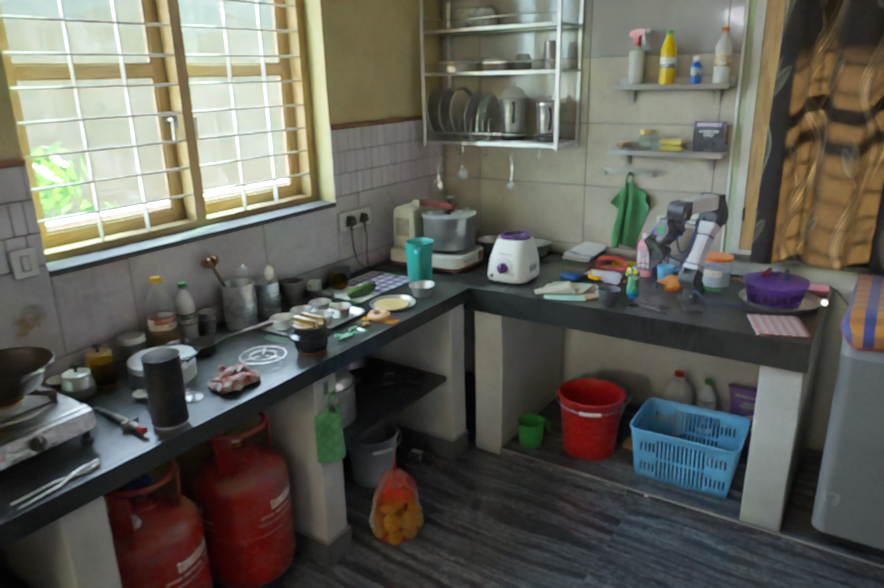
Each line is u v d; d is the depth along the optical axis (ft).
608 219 10.957
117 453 5.665
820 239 9.022
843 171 8.639
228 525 7.218
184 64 8.057
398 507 8.516
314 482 7.941
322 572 8.110
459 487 9.710
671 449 9.134
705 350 8.181
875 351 7.224
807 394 8.968
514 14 10.035
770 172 9.037
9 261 6.452
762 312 8.527
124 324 7.548
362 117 10.377
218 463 7.178
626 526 8.788
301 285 9.176
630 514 9.023
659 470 9.365
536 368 11.168
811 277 9.553
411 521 8.398
